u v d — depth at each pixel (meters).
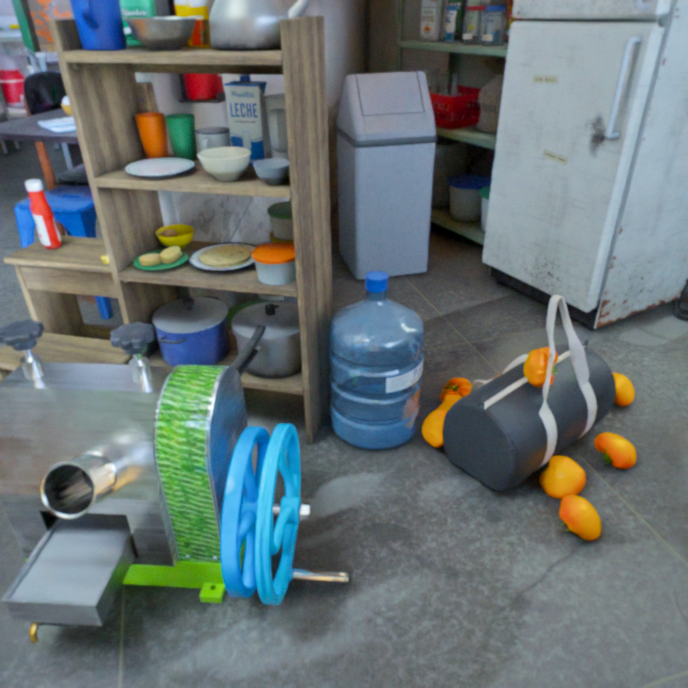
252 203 2.274
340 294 2.529
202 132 1.455
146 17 1.358
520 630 1.176
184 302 1.648
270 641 1.164
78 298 2.537
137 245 1.602
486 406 1.423
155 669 1.122
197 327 1.601
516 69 2.084
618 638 1.160
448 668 1.112
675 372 1.962
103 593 1.085
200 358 1.647
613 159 1.843
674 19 1.649
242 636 1.174
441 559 1.324
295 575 1.252
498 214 2.352
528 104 2.077
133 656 1.145
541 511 1.443
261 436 1.251
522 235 2.267
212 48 1.313
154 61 1.220
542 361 1.435
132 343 1.077
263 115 1.428
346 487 1.523
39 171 4.471
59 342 1.732
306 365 1.529
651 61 1.681
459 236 3.120
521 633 1.170
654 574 1.285
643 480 1.530
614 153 1.835
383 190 2.438
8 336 1.092
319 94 1.367
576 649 1.141
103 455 1.085
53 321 1.855
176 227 1.699
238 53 1.182
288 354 1.582
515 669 1.109
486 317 2.322
